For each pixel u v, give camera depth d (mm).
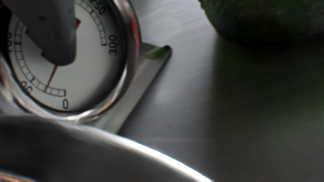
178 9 166
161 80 143
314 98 120
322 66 126
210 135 123
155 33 160
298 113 118
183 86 139
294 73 128
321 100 118
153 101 138
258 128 119
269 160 111
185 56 148
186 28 157
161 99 138
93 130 51
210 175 114
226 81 135
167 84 141
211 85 135
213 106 130
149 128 131
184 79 141
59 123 53
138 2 177
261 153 113
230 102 129
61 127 52
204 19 158
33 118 55
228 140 120
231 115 125
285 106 121
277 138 115
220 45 146
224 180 111
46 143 51
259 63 135
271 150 113
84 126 52
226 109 127
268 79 130
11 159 51
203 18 158
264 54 137
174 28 159
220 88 133
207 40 150
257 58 137
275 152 112
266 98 125
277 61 134
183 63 146
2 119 56
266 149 114
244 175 111
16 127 54
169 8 168
